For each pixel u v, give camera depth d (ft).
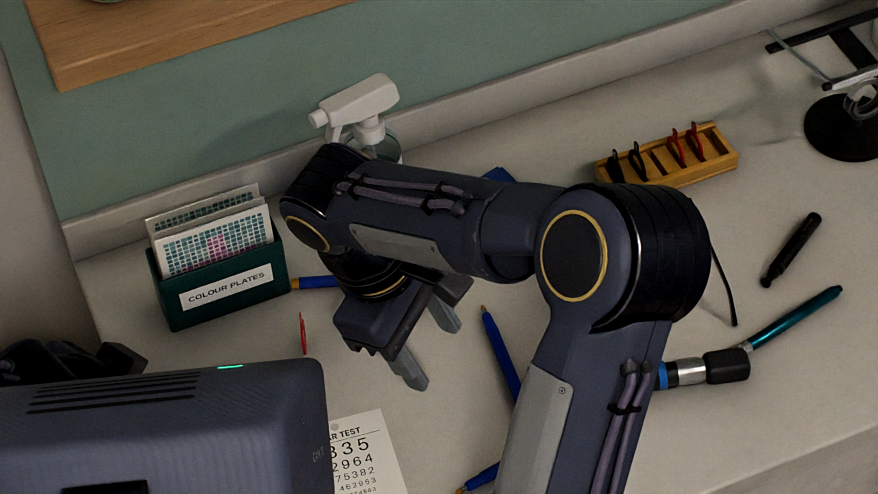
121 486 2.314
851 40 6.157
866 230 6.053
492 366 5.740
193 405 2.390
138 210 6.054
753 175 6.246
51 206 5.954
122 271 6.081
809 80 6.549
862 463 5.843
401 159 5.925
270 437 2.310
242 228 5.682
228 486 2.308
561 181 6.268
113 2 4.827
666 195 3.616
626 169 6.203
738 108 6.469
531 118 6.483
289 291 5.977
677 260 3.539
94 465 2.302
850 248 6.003
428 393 5.680
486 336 5.823
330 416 5.638
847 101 5.917
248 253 5.747
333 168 4.330
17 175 5.788
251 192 5.728
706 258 3.598
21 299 6.227
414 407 5.646
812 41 6.687
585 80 6.516
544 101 6.508
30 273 6.149
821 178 6.221
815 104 6.427
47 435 2.340
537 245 3.648
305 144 6.174
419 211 3.987
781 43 6.102
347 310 4.627
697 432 5.534
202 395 2.417
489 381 5.701
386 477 5.469
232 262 5.746
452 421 5.604
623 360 3.570
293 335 5.862
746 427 5.538
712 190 6.207
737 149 6.333
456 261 3.939
